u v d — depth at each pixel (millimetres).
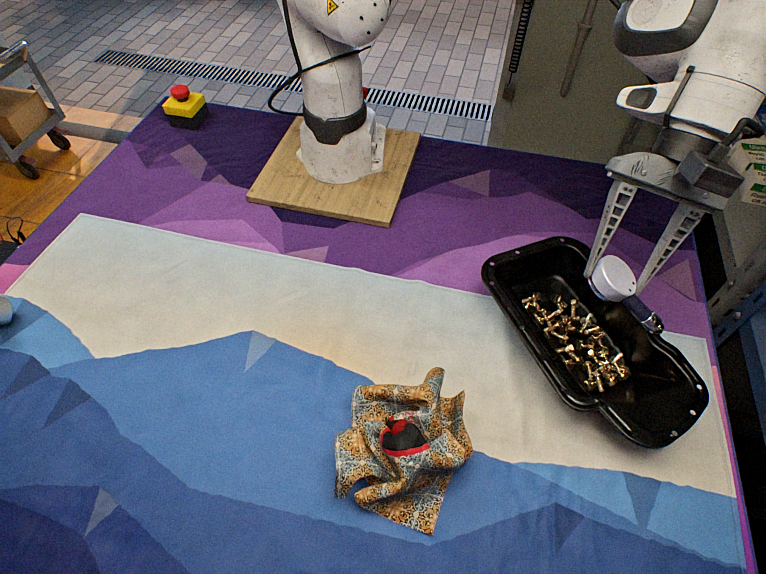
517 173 1026
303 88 862
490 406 702
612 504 621
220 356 750
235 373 733
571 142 1885
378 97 2835
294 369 737
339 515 611
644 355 700
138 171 1023
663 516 612
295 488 631
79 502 619
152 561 579
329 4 681
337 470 582
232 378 728
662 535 599
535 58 1675
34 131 2277
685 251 891
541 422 688
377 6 687
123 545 589
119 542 591
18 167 2303
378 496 578
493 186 1000
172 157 1053
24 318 792
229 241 901
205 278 845
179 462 651
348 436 621
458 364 744
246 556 583
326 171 961
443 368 740
